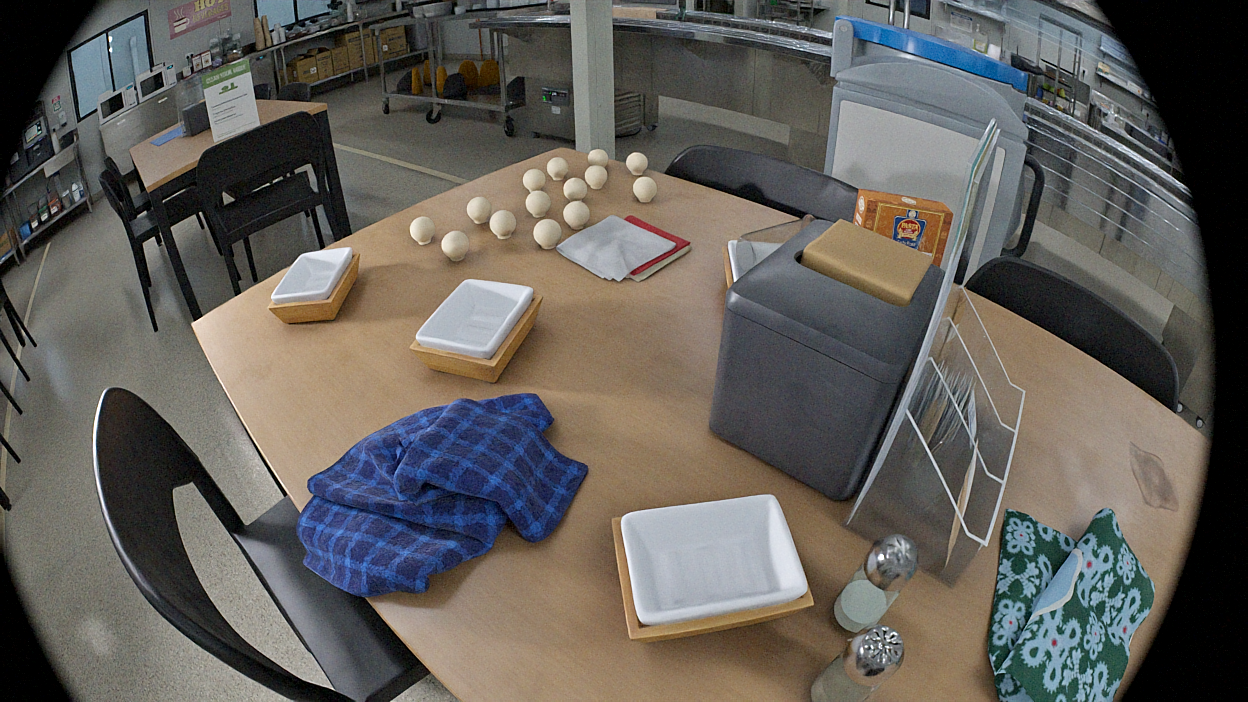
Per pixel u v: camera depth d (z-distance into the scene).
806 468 0.444
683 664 0.345
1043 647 0.272
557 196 0.926
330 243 2.503
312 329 0.658
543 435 0.486
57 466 1.364
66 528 1.160
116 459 0.449
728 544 0.394
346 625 0.638
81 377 1.788
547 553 0.420
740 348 0.433
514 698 0.328
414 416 0.517
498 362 0.546
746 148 3.339
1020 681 0.257
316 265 0.719
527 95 3.335
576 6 1.792
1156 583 0.296
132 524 0.395
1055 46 3.911
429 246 0.807
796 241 0.476
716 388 0.478
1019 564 0.354
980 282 0.711
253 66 4.965
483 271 0.742
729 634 0.361
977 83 1.040
